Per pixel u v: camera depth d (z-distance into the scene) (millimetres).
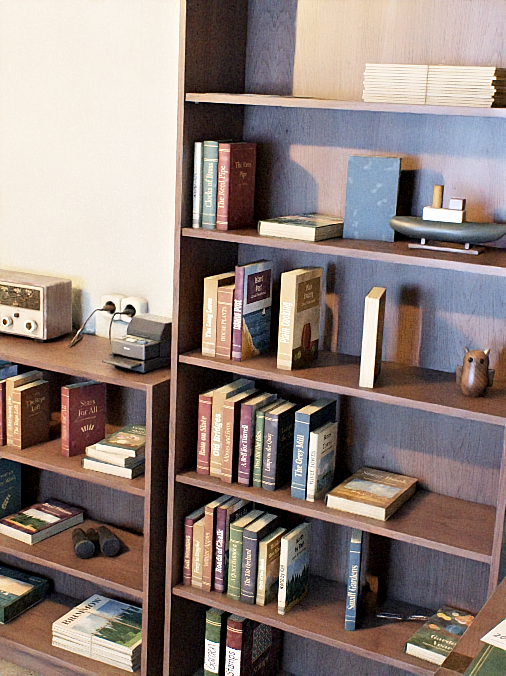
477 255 2234
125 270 2950
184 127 2403
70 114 2943
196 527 2649
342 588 2717
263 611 2580
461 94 2110
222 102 2340
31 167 3051
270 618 2548
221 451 2579
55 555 2895
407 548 2631
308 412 2448
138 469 2740
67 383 3097
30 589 3176
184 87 2378
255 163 2521
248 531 2568
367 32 2427
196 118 2442
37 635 3021
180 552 2692
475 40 2307
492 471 2477
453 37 2330
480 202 2369
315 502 2469
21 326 2920
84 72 2891
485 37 2294
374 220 2379
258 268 2500
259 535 2576
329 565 2757
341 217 2516
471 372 2269
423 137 2407
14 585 3197
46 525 3006
